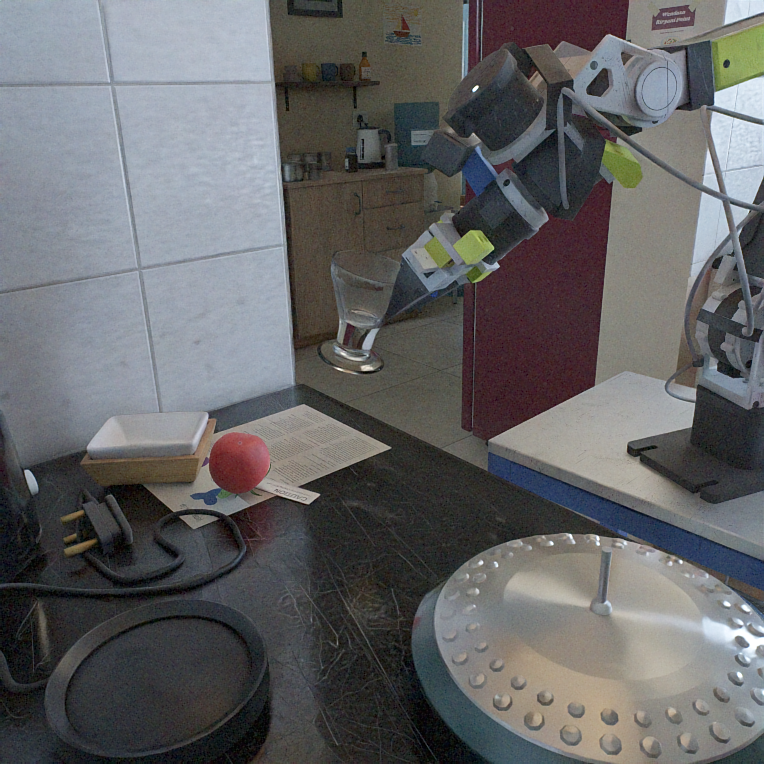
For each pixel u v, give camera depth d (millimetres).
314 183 3582
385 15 4133
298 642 549
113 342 855
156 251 858
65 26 735
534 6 2089
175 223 864
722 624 458
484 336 2579
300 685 509
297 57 3854
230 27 843
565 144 582
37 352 802
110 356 857
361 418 928
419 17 4288
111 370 862
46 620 580
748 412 722
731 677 418
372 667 523
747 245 723
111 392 869
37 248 774
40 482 792
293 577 624
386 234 3983
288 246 3648
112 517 672
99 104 775
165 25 797
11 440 624
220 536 685
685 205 1669
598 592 465
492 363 2582
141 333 874
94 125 777
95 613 586
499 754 397
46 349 808
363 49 4102
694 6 1543
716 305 731
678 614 464
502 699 412
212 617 550
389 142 4081
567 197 597
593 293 2182
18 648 550
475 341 2620
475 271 649
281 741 465
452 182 4815
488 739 404
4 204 742
